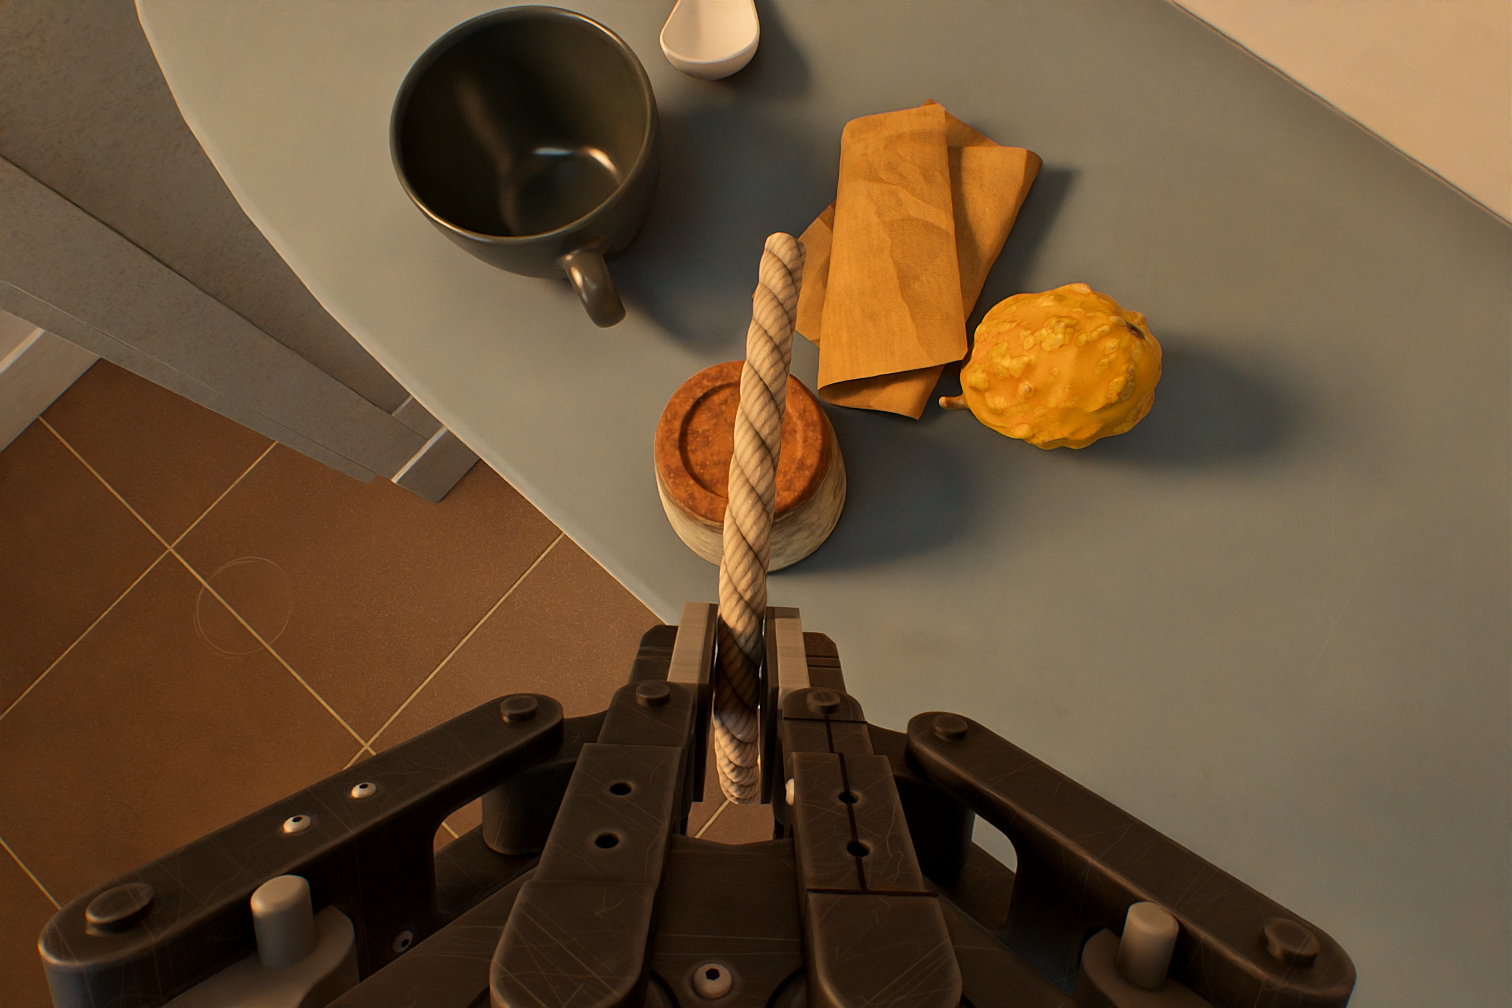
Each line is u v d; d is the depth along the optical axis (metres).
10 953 1.173
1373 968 0.311
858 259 0.348
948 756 0.115
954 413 0.358
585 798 0.092
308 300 0.840
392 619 1.245
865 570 0.347
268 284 0.790
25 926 1.179
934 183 0.352
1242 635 0.336
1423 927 0.313
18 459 1.315
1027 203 0.376
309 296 0.838
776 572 0.348
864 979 0.068
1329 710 0.330
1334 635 0.335
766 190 0.382
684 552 0.351
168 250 0.692
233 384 0.828
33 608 1.268
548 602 1.242
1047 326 0.292
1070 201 0.376
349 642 1.241
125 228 0.653
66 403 1.331
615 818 0.089
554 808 0.117
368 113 0.397
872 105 0.388
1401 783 0.323
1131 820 0.104
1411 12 0.335
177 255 0.701
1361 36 0.355
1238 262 0.367
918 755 0.118
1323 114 0.379
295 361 0.872
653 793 0.093
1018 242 0.373
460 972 0.076
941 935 0.073
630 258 0.378
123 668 1.245
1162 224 0.372
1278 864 0.319
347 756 1.209
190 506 1.290
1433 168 0.377
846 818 0.092
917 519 0.350
